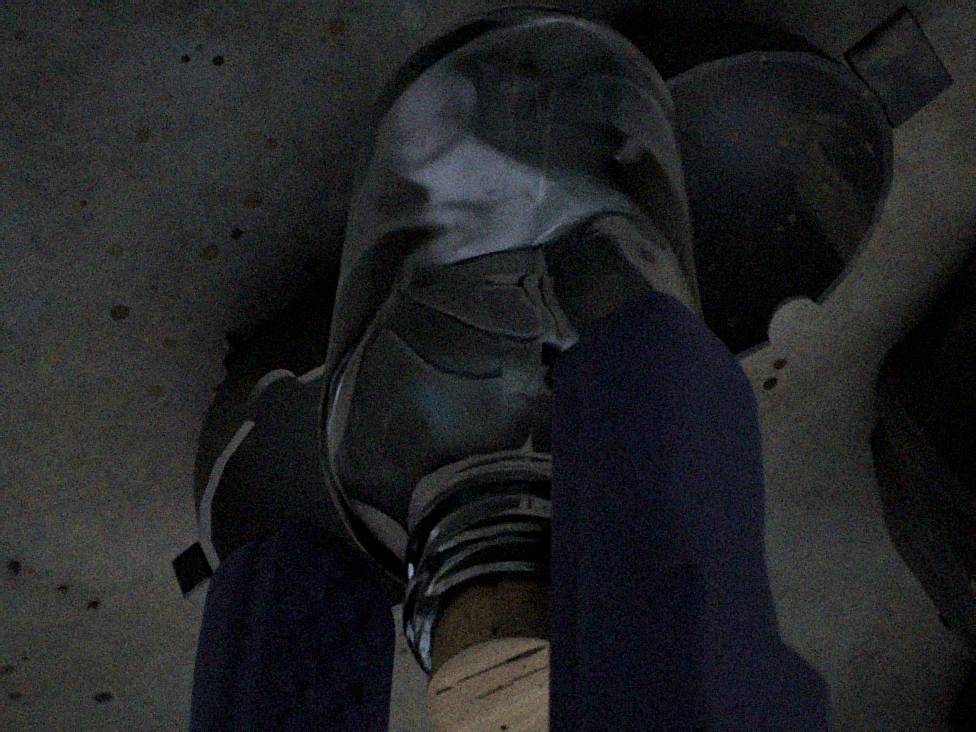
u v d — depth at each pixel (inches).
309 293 16.75
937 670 25.11
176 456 17.58
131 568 18.34
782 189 16.90
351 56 15.35
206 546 16.01
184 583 16.44
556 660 5.81
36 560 17.81
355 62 15.40
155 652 19.28
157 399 17.03
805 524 21.86
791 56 14.74
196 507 16.05
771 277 17.02
